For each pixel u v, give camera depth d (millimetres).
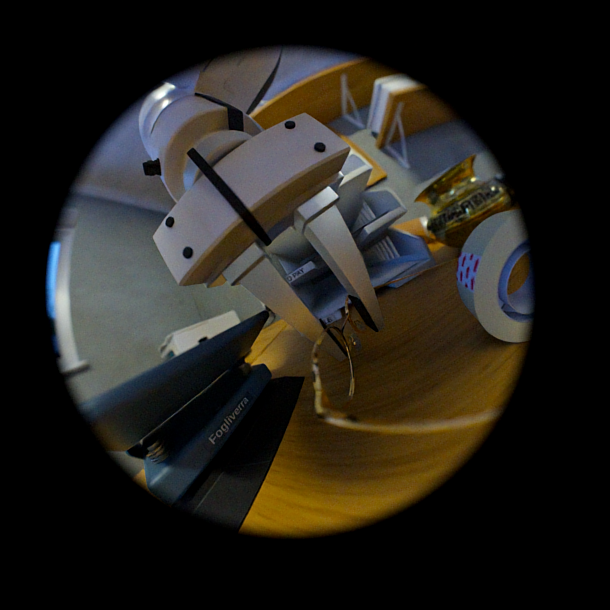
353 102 272
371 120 267
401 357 58
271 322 607
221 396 71
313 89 207
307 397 73
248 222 52
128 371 320
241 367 93
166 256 50
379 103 178
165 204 864
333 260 71
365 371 68
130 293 476
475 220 51
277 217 65
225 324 554
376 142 324
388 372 56
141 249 609
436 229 97
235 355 76
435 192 80
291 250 330
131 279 502
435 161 258
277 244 251
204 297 832
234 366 126
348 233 66
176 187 53
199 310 881
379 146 331
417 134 249
